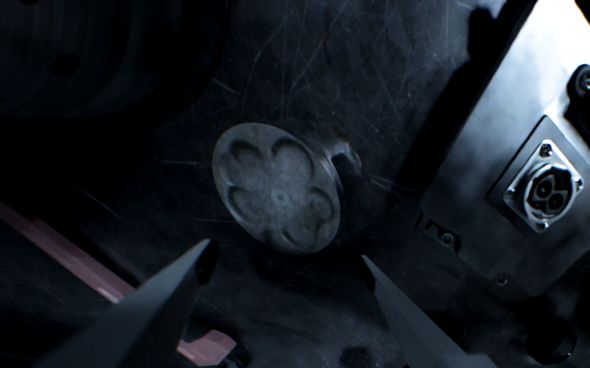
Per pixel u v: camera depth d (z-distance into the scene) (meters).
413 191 0.272
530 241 0.180
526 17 0.117
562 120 0.140
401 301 0.103
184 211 0.270
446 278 0.334
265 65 0.210
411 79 0.220
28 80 0.133
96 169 0.245
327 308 0.351
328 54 0.209
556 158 0.146
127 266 0.301
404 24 0.201
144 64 0.171
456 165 0.150
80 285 0.312
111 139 0.232
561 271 0.195
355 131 0.239
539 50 0.124
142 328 0.060
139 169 0.247
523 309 0.371
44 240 0.266
